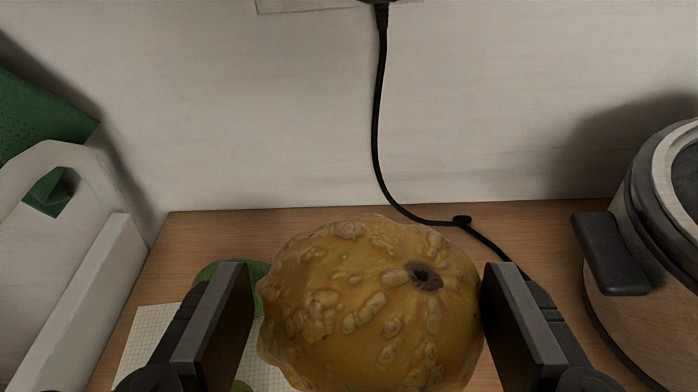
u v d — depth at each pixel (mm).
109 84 429
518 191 516
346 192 530
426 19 367
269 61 403
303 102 435
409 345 95
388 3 336
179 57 404
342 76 411
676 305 285
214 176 520
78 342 393
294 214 545
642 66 390
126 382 79
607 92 411
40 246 647
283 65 405
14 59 413
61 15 379
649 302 306
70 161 391
